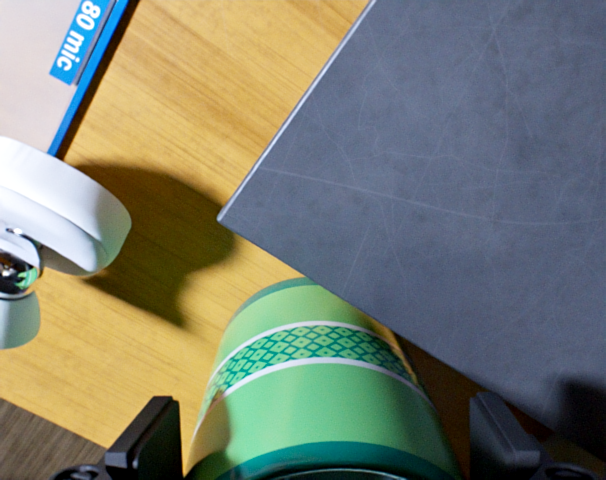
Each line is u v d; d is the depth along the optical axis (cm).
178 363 26.1
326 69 17.1
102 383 26.4
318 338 19.6
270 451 15.1
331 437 15.2
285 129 17.7
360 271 19.7
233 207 18.6
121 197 23.0
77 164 22.5
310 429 15.5
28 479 144.1
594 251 19.8
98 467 13.6
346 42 16.8
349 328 20.5
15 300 19.3
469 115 17.8
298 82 21.6
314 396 16.7
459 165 18.4
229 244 24.0
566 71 17.4
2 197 17.7
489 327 20.8
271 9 20.6
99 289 24.5
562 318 20.8
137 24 20.6
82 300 24.7
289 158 18.1
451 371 27.0
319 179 18.4
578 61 17.3
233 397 18.2
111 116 21.8
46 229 18.3
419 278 19.9
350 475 24.2
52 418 27.0
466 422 28.2
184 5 20.4
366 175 18.4
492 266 19.9
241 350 20.5
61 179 18.3
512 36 17.0
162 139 22.2
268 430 15.8
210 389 20.3
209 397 19.8
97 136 22.1
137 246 23.9
